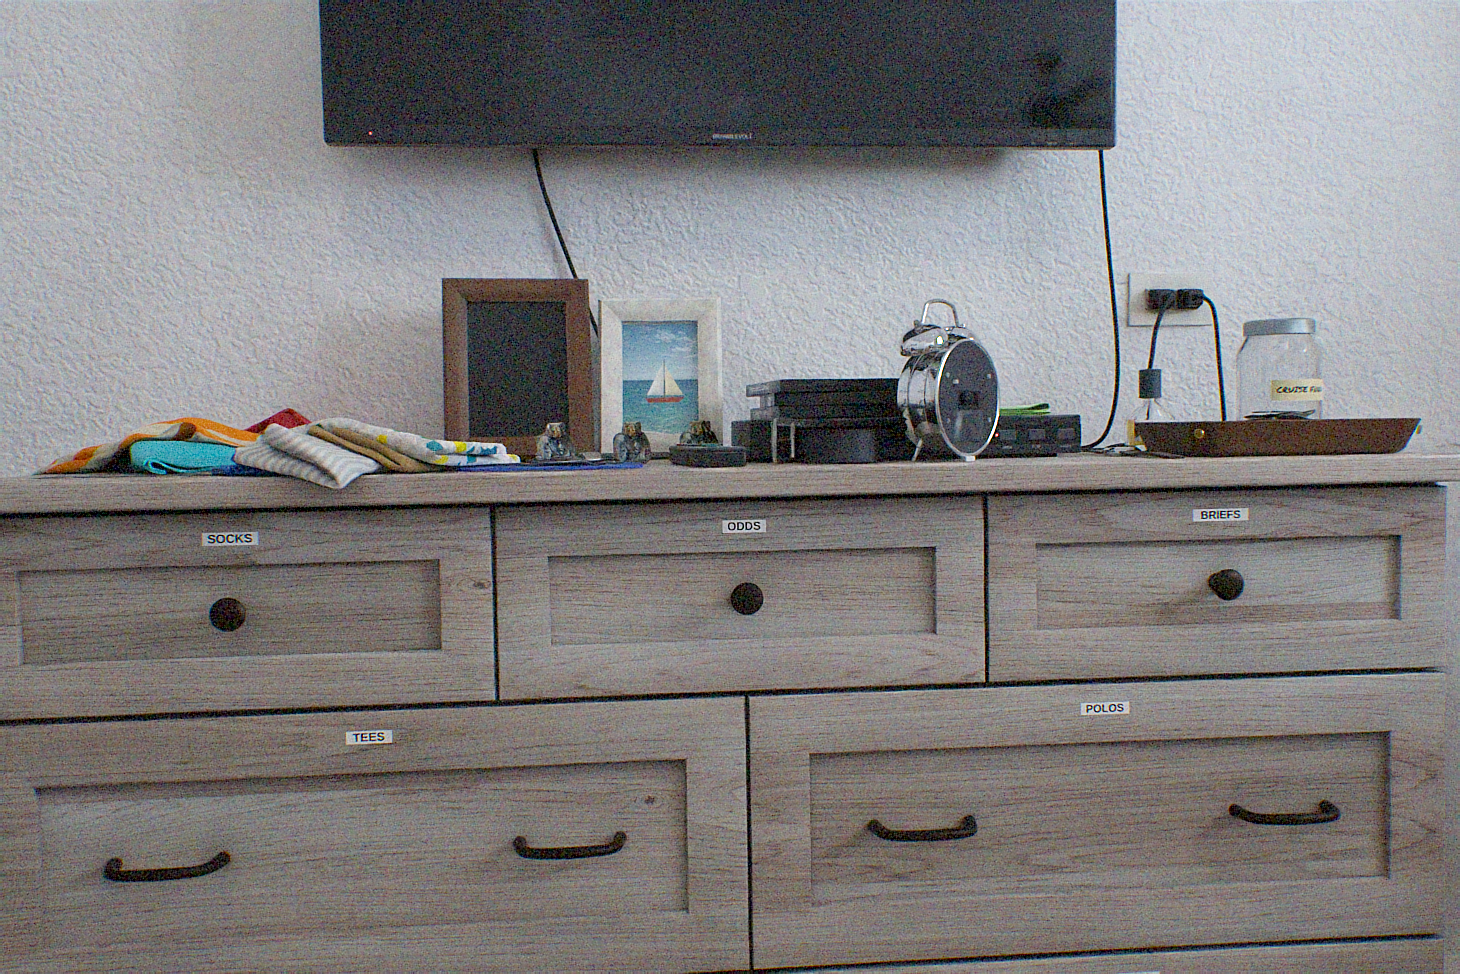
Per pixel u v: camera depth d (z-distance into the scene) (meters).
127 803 1.206
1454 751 1.822
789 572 1.257
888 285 1.711
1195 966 1.311
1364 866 1.331
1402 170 1.774
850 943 1.274
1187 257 1.750
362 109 1.530
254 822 1.218
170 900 1.214
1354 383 1.782
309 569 1.212
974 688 1.276
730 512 1.242
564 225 1.666
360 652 1.220
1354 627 1.310
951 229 1.716
